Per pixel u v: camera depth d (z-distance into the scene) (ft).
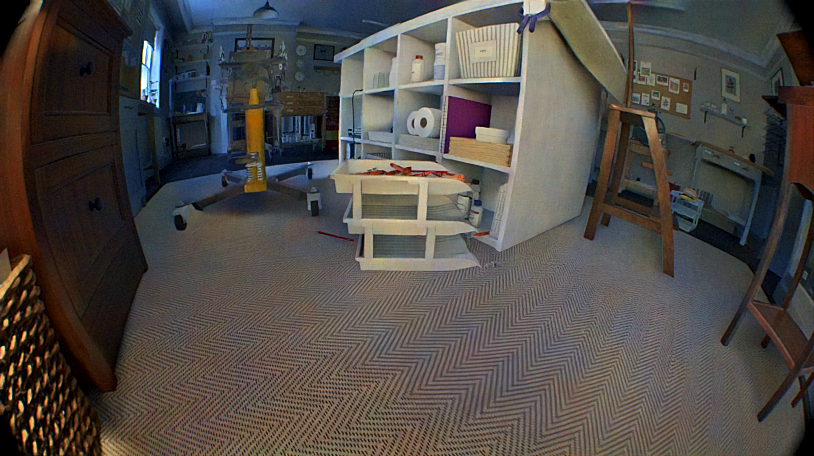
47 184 0.462
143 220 3.228
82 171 0.852
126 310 1.334
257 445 0.904
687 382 1.078
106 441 0.475
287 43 12.114
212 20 8.725
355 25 13.448
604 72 2.784
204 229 3.086
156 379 1.024
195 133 11.758
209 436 0.856
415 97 4.167
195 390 1.073
